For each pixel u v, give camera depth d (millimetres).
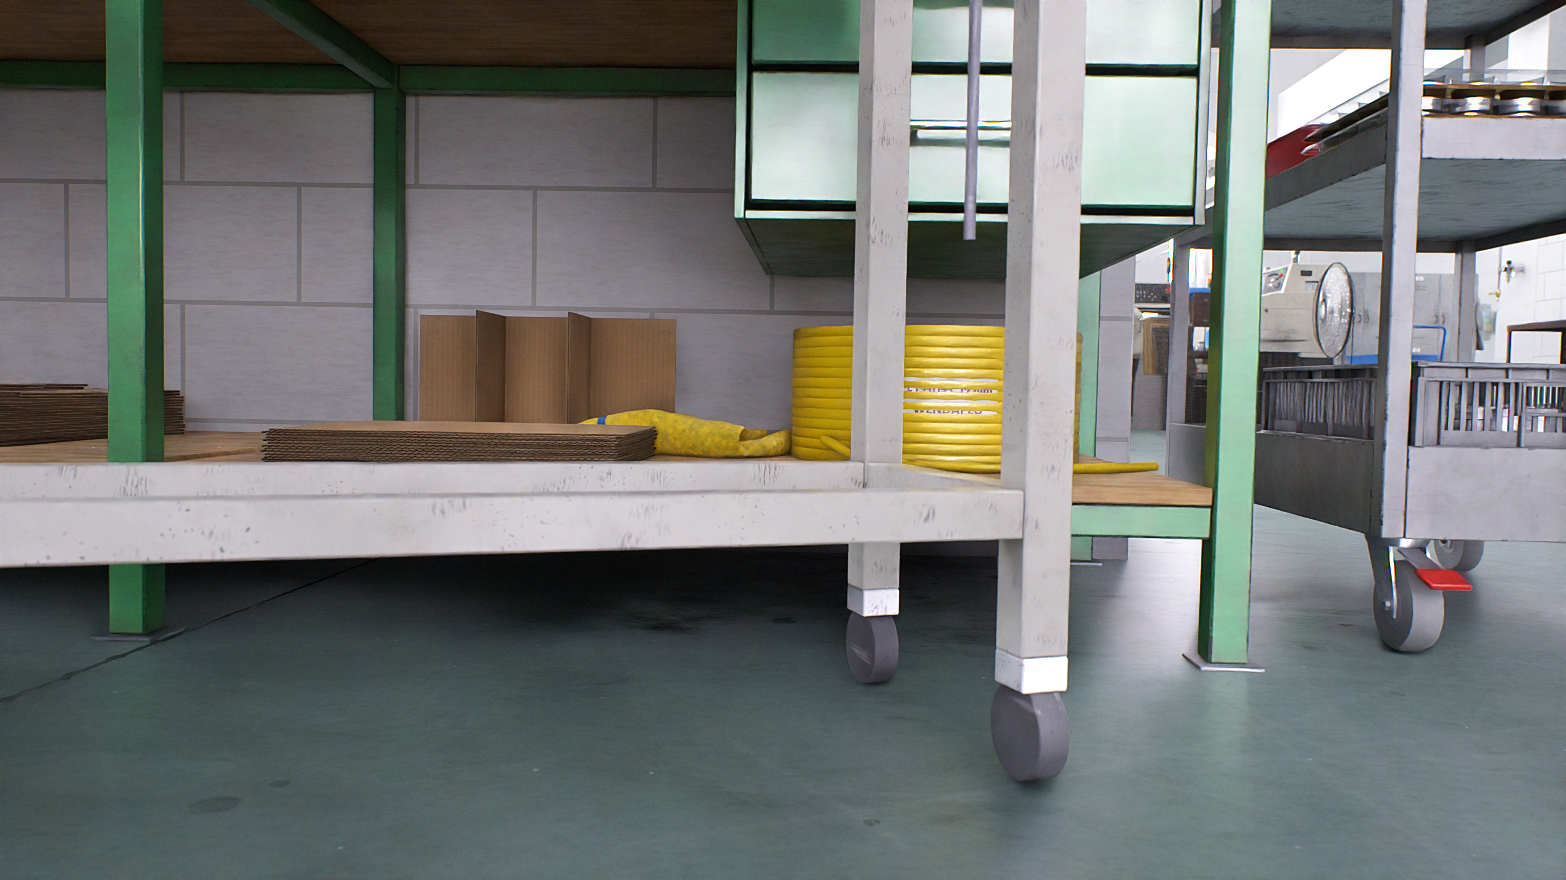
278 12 1521
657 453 1561
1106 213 1274
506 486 967
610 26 1685
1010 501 804
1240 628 1191
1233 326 1178
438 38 1761
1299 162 1735
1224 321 1178
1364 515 1272
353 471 927
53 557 616
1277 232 1935
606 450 1267
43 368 2009
